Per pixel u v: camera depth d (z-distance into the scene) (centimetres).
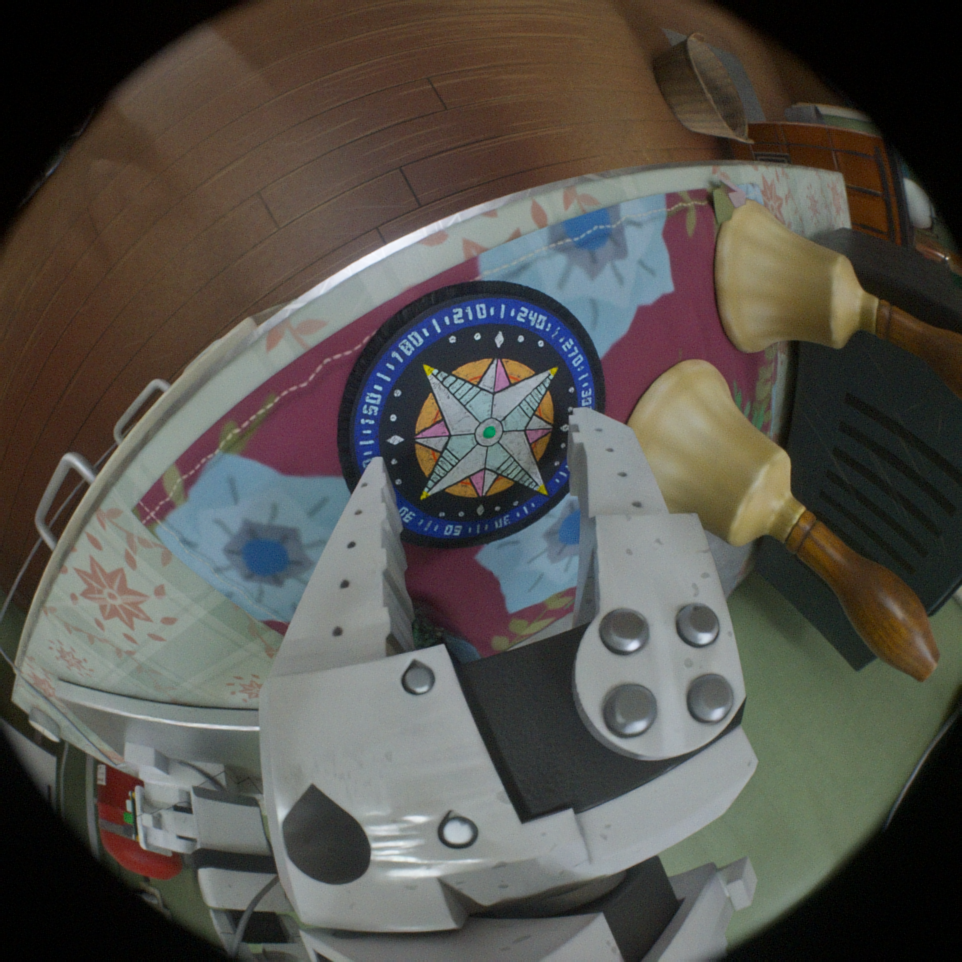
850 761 13.4
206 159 37.7
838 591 7.5
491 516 12.7
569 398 11.4
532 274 9.1
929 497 8.2
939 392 5.8
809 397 16.3
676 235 9.8
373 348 8.4
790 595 26.3
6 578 42.4
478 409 10.4
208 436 8.0
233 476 8.8
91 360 46.5
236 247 53.5
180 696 12.1
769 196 10.0
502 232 8.3
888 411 10.2
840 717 18.3
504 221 8.2
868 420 12.0
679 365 12.7
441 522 12.0
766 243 9.1
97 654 8.8
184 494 8.3
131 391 56.4
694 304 11.7
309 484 9.9
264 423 8.5
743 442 10.9
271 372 8.0
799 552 9.2
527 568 15.5
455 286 8.3
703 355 13.3
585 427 9.2
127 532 7.9
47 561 55.4
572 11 31.6
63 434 48.5
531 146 62.4
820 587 21.4
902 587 5.0
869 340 9.7
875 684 17.3
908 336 5.1
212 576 9.9
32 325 29.6
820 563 8.3
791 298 9.3
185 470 8.0
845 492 16.0
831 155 32.2
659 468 13.0
